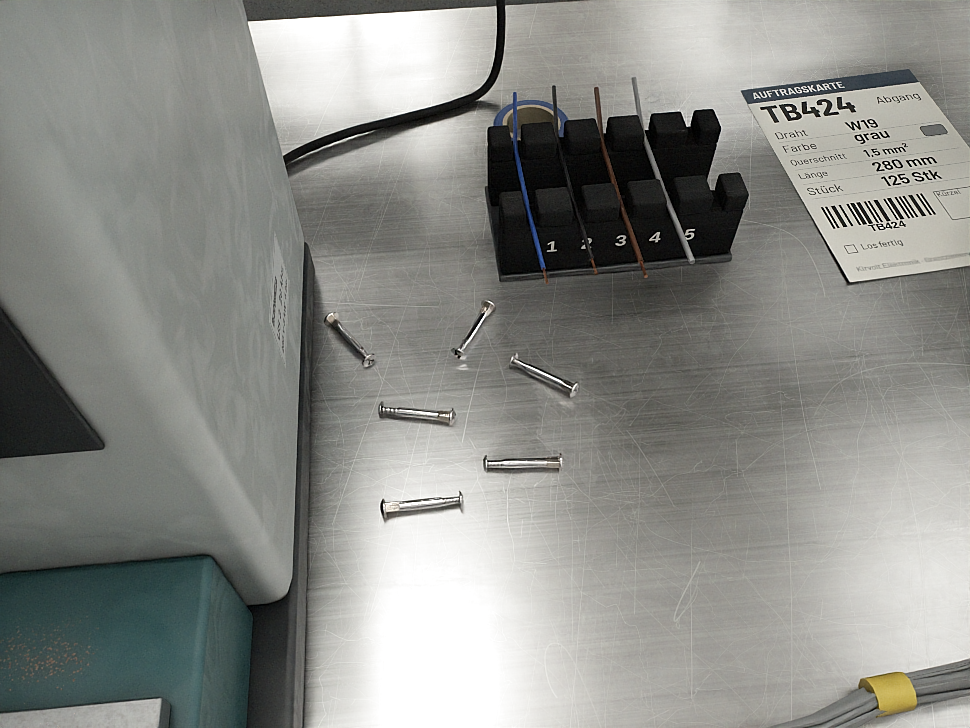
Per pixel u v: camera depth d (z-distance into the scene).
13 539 0.327
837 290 0.570
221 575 0.363
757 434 0.507
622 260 0.574
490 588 0.454
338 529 0.474
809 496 0.483
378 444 0.505
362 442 0.506
